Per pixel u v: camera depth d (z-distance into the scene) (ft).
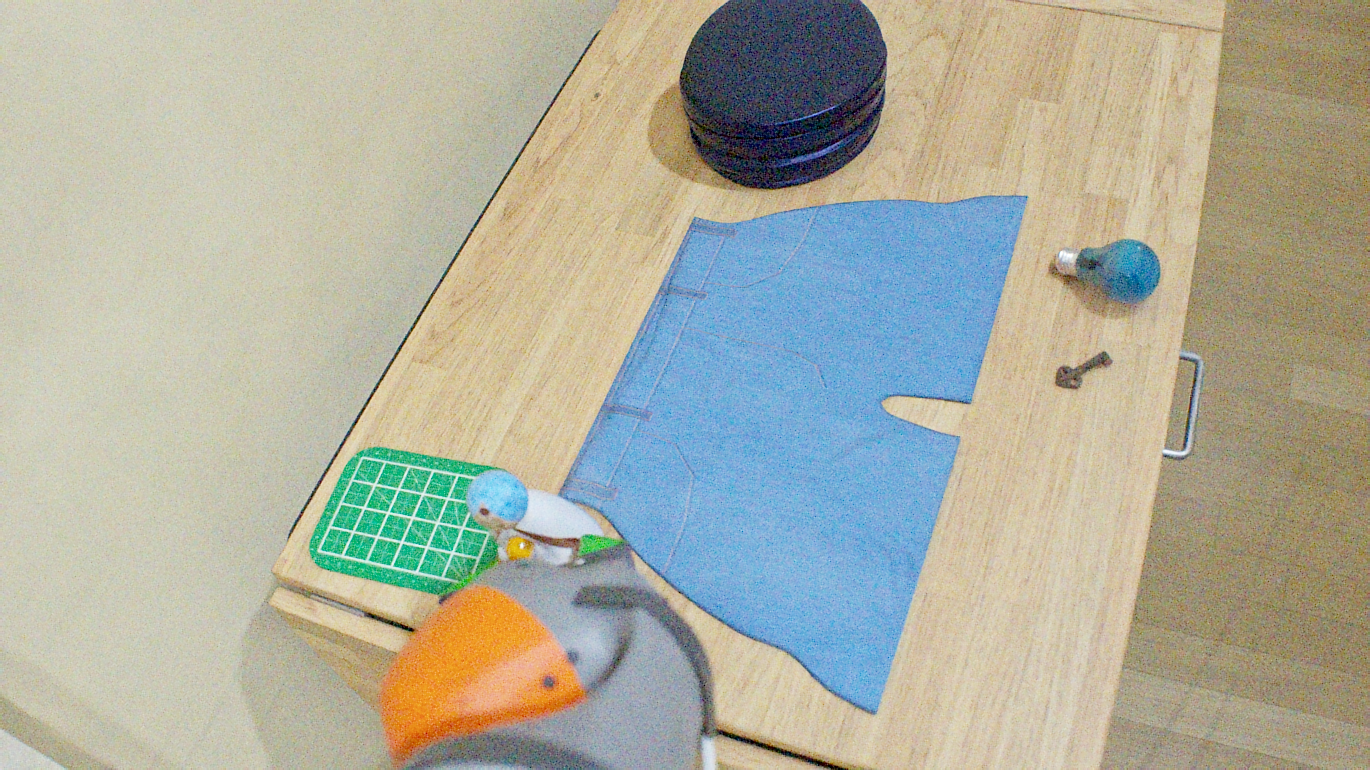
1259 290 6.949
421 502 3.470
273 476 3.825
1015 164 3.889
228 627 3.752
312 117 3.611
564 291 3.874
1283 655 5.635
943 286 3.615
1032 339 3.468
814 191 3.958
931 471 3.244
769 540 3.205
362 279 4.062
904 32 4.373
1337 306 6.785
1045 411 3.317
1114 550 3.035
